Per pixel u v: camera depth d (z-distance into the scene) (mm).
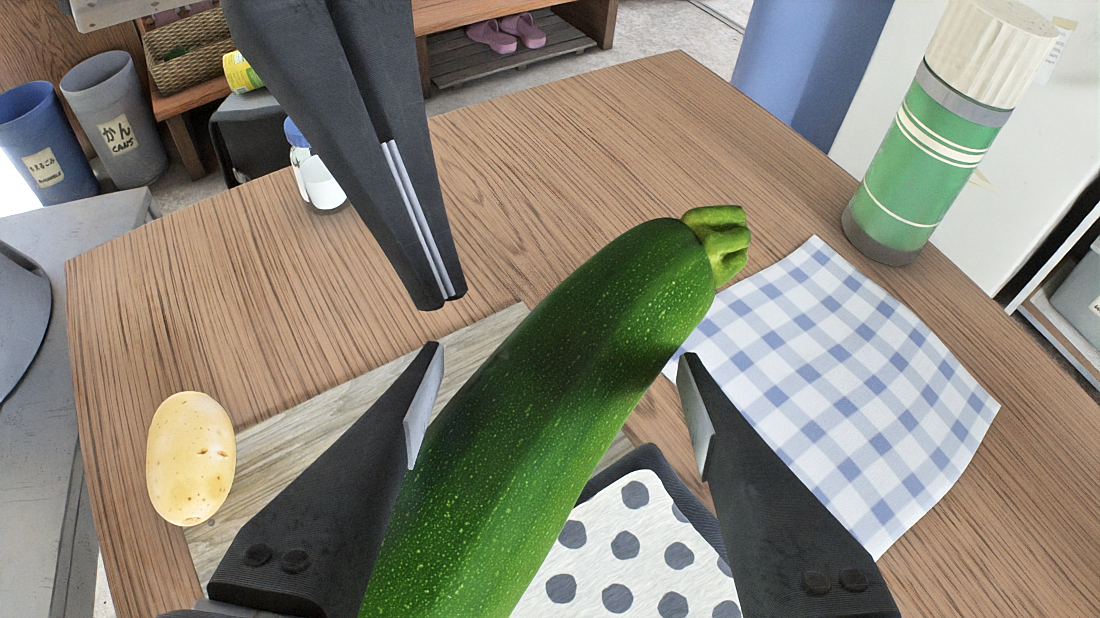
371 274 448
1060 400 410
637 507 314
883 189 449
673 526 311
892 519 346
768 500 95
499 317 426
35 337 445
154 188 1508
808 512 92
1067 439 387
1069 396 413
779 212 521
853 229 494
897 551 334
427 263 131
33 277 467
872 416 394
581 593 288
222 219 477
